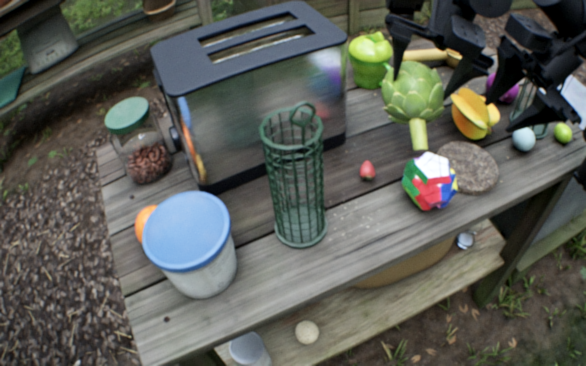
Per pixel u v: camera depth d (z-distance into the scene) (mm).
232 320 538
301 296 554
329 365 1244
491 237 1134
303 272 572
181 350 517
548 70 424
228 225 494
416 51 782
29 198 1662
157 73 511
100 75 2168
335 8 2039
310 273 571
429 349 1254
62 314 1346
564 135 676
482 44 430
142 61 2194
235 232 609
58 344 1282
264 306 548
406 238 595
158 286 567
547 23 2458
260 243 599
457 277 1072
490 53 865
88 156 1774
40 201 1645
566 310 1293
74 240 1518
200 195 519
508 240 1037
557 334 1250
